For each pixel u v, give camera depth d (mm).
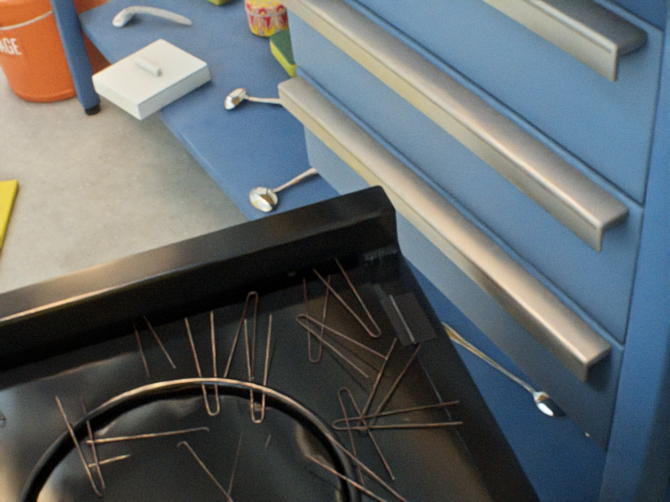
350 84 860
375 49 743
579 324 689
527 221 702
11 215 1745
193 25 1759
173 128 1547
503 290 724
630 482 700
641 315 605
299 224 686
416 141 799
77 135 1901
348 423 597
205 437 606
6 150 1891
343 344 646
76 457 604
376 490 563
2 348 658
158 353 656
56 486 589
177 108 1574
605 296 654
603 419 723
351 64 841
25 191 1791
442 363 631
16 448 608
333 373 629
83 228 1698
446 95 692
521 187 643
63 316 657
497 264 739
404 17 729
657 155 529
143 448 604
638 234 595
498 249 750
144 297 669
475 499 552
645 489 702
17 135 1924
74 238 1682
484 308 819
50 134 1914
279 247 678
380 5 753
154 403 630
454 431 590
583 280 670
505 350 817
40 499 583
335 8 793
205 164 1473
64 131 1916
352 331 654
